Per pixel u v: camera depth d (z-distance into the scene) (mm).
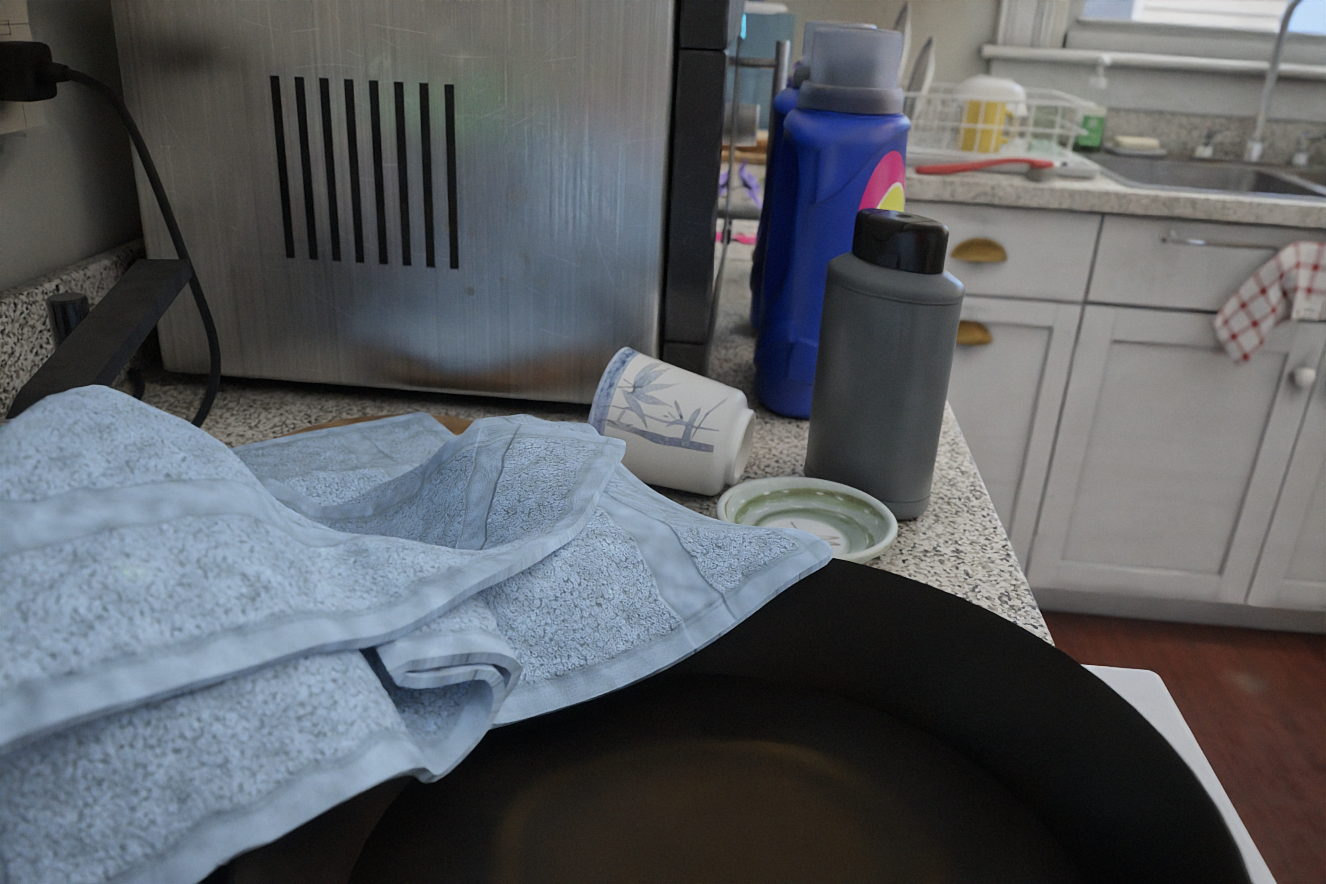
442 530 446
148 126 666
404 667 293
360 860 307
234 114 658
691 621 373
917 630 377
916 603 377
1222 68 2213
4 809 226
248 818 246
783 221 722
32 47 560
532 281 683
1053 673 341
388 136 654
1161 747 300
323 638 275
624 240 666
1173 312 1890
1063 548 2107
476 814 327
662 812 331
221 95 654
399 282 692
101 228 733
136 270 493
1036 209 1841
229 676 254
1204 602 2215
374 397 744
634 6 610
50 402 296
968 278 1901
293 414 708
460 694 324
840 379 589
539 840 318
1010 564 563
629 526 395
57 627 233
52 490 264
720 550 391
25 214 653
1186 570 2100
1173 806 288
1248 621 2223
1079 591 2234
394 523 486
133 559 257
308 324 710
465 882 302
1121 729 315
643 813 331
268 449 620
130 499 276
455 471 458
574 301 686
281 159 666
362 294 698
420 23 625
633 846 318
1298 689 2024
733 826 327
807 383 723
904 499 594
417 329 704
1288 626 2218
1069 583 2129
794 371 721
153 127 666
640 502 445
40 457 270
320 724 265
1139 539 2083
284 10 630
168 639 246
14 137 637
